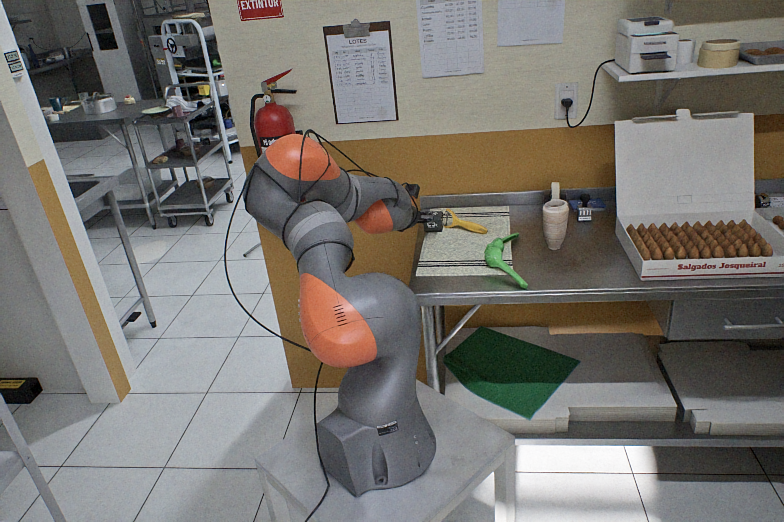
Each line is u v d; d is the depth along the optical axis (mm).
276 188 1327
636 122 1834
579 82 1974
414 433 1265
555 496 2072
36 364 2818
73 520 2169
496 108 2041
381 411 1207
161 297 3613
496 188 2178
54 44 8332
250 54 2036
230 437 2479
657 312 1746
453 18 1918
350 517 1200
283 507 1431
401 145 2136
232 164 5936
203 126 7507
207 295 3583
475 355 2218
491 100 2030
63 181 2483
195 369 2926
